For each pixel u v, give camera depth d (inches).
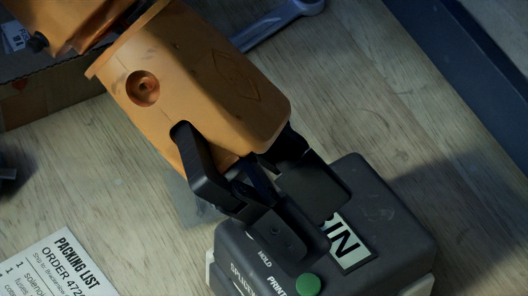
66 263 48.39
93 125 52.55
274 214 27.44
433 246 44.59
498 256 49.42
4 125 51.76
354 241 44.37
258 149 27.31
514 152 51.81
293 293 43.09
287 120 29.80
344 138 52.63
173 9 28.84
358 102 53.82
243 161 27.66
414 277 45.31
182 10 29.25
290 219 27.70
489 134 53.05
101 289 47.76
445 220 50.34
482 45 51.30
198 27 29.14
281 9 56.23
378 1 57.43
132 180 50.94
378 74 54.81
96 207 50.09
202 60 27.95
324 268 43.73
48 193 50.41
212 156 28.14
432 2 53.24
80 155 51.59
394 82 54.57
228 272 45.31
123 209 50.08
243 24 56.27
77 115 52.83
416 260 44.36
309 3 57.19
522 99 49.73
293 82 54.35
